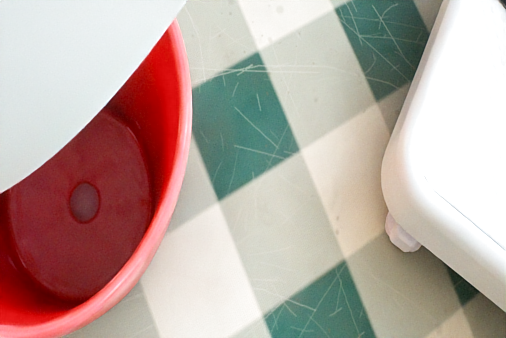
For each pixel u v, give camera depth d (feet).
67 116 0.171
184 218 0.867
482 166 0.782
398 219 0.830
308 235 0.880
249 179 0.890
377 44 0.963
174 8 0.167
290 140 0.910
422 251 0.892
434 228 0.772
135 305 0.831
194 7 0.944
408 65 0.961
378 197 0.904
